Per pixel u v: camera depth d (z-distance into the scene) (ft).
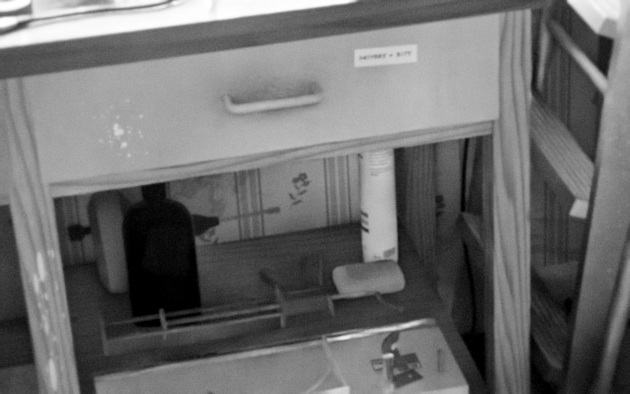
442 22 6.353
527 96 6.575
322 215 8.599
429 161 8.308
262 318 7.602
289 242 8.399
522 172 6.722
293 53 6.287
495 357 7.096
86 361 7.603
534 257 8.966
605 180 6.917
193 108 6.305
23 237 6.412
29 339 8.379
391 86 6.428
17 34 6.034
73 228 8.091
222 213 8.479
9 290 8.433
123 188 8.309
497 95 6.536
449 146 8.568
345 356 7.419
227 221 8.505
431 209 8.431
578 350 7.238
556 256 8.991
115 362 7.584
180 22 6.055
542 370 7.375
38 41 5.976
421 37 6.363
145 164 6.368
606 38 8.355
